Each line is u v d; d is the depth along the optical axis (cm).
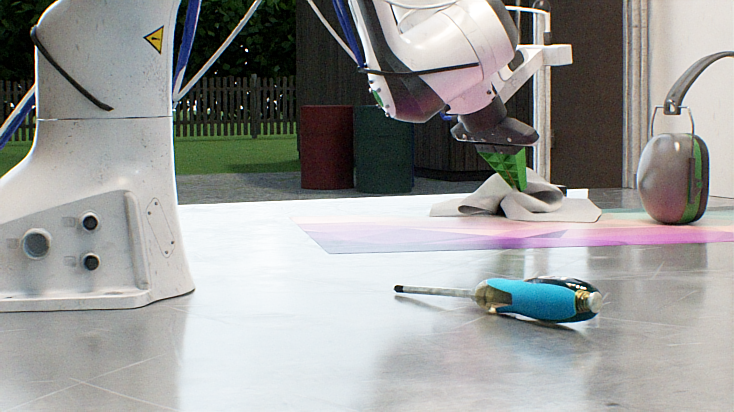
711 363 68.3
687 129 186.9
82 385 64.4
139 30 90.5
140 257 90.1
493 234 133.4
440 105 136.3
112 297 87.9
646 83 195.9
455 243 125.7
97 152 90.2
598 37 232.0
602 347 73.5
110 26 89.5
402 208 164.9
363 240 128.8
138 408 59.7
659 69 195.1
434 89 134.2
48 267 89.1
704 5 181.7
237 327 81.1
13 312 86.4
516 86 153.4
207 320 83.6
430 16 141.2
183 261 95.6
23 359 70.7
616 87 224.4
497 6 135.9
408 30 137.6
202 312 86.7
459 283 99.4
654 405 59.3
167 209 94.0
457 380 65.5
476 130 150.6
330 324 82.0
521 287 82.3
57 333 78.7
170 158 95.1
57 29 90.0
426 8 130.0
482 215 153.0
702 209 140.5
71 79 89.7
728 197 179.2
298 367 69.0
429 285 98.5
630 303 88.8
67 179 89.6
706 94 182.6
